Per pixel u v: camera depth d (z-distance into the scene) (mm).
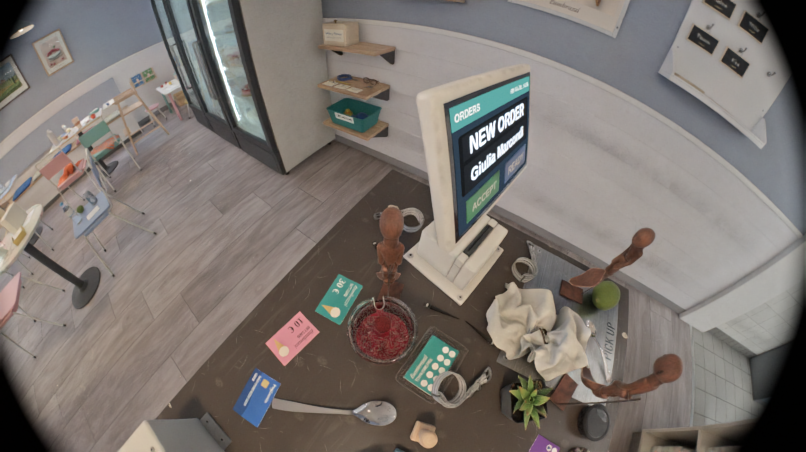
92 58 1612
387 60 1358
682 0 377
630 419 756
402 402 308
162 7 1440
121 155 2228
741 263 640
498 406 299
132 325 999
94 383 674
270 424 266
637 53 649
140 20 1953
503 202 1679
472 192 262
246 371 316
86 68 1598
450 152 210
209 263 1380
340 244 495
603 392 208
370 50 1256
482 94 219
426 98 179
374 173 2017
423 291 435
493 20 955
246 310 1212
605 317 385
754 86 307
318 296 418
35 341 614
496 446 256
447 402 281
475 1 931
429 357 345
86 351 776
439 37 1165
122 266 1250
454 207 245
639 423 723
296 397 301
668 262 1053
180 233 1512
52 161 1014
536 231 1655
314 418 283
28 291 818
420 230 527
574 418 268
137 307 1085
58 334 749
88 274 1113
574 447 234
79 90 1637
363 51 1250
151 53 2390
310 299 413
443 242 270
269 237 1555
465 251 393
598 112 932
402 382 329
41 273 980
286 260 1451
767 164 379
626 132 889
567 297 419
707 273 856
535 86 1058
